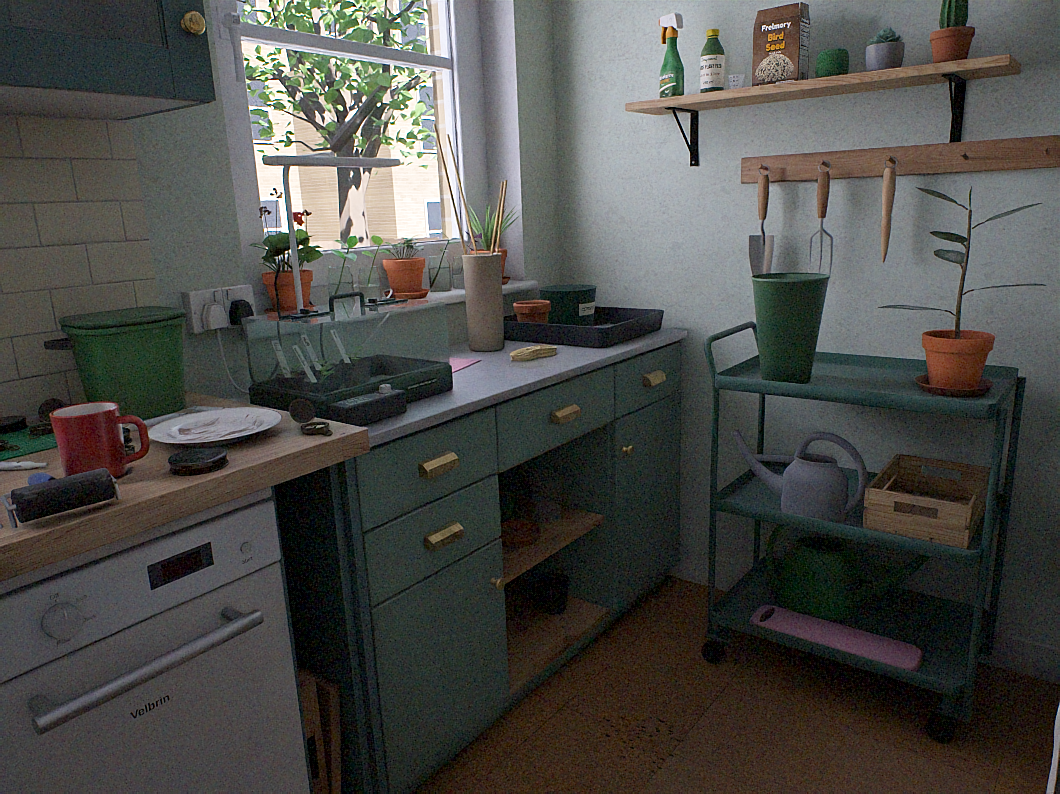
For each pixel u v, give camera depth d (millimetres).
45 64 1066
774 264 2192
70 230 1403
